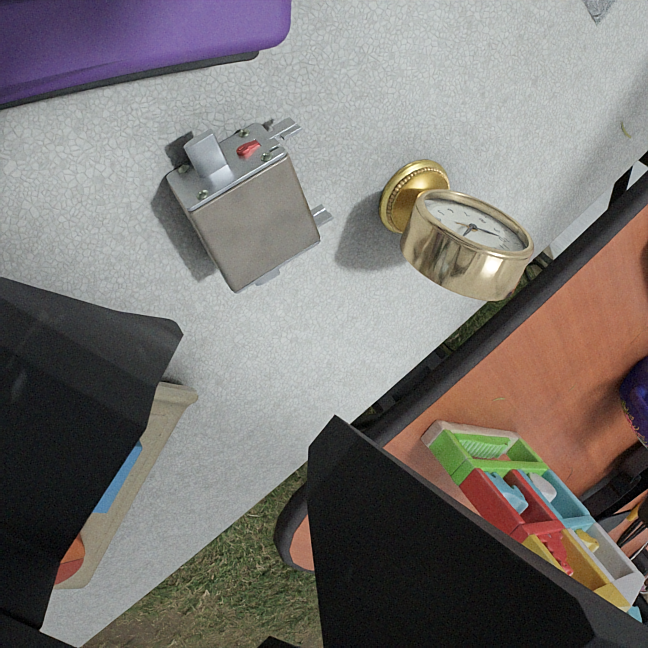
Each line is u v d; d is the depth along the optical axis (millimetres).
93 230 251
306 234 268
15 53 161
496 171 346
